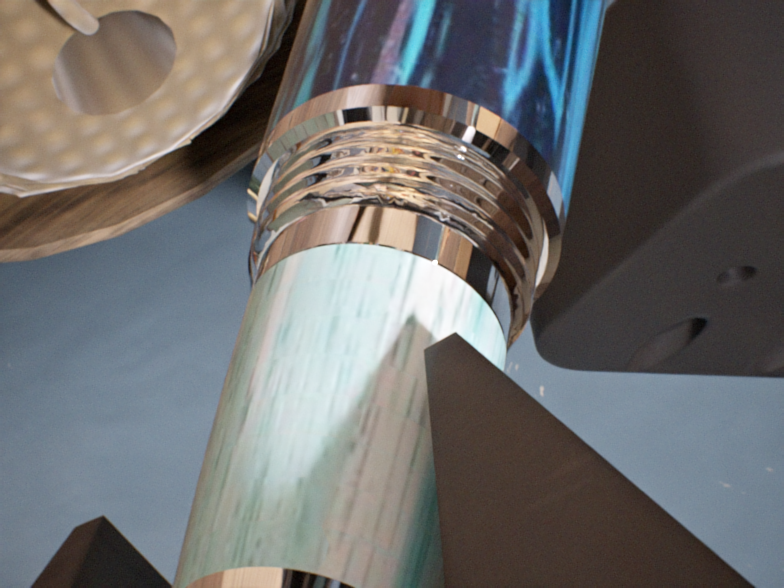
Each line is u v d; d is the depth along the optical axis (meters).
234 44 0.305
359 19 0.102
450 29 0.100
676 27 0.202
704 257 0.208
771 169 0.193
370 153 0.096
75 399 0.400
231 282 0.404
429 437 0.088
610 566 0.067
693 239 0.204
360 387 0.087
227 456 0.087
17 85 0.292
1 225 0.347
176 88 0.305
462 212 0.095
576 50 0.106
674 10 0.202
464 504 0.075
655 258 0.206
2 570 0.385
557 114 0.102
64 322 0.411
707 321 0.223
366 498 0.084
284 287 0.093
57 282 0.417
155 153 0.315
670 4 0.203
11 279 0.420
